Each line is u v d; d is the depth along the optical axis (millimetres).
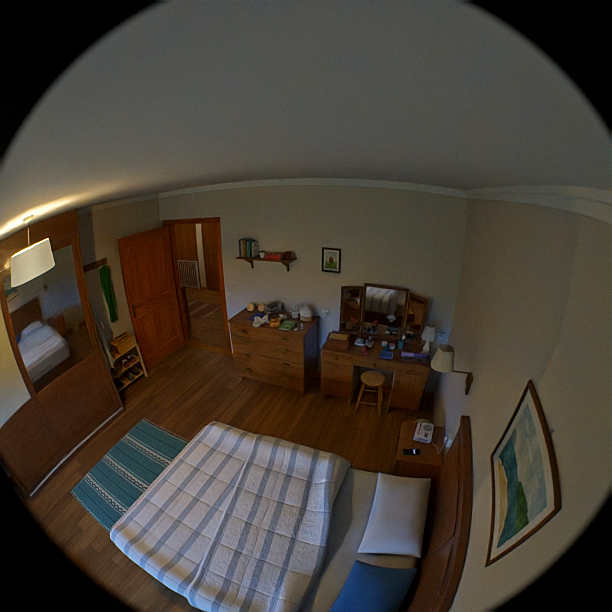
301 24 123
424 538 1381
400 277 3109
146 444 2601
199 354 4436
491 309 1571
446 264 2874
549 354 729
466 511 968
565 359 605
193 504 1499
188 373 3944
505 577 310
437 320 3135
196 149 692
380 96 305
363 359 3088
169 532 1229
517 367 1015
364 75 235
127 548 940
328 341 3191
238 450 2022
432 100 282
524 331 1001
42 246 965
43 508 1009
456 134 439
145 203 3577
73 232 2058
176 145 580
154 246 3717
